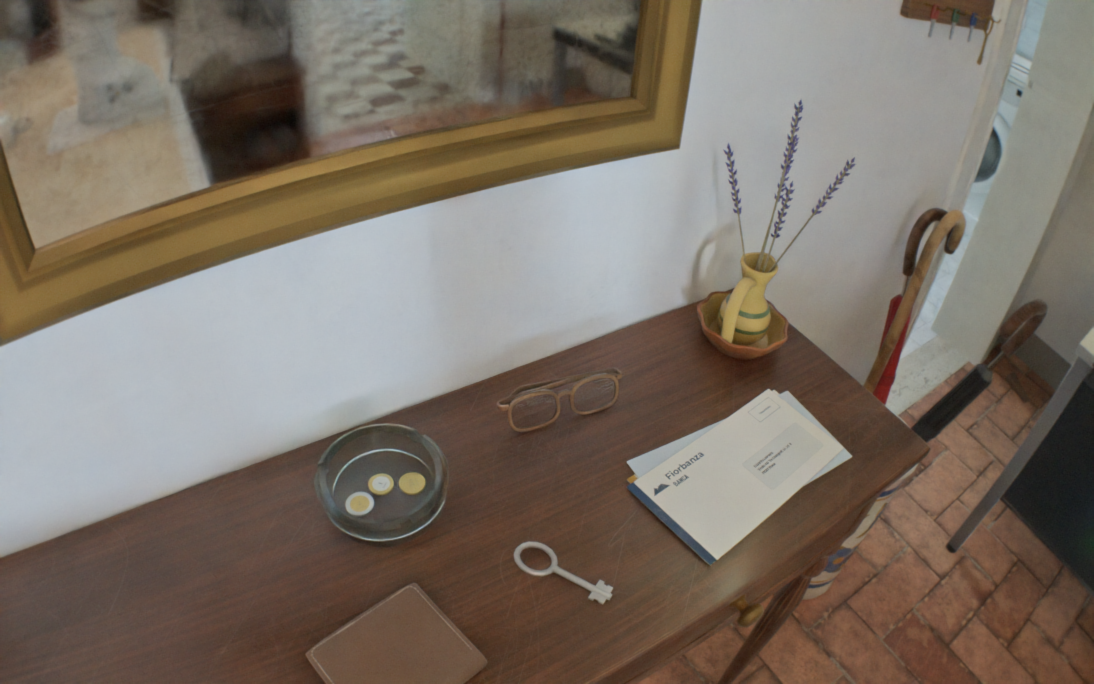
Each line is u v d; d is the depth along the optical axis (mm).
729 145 651
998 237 1850
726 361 766
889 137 881
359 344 606
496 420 679
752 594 676
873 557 1500
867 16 693
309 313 554
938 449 1779
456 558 557
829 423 701
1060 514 1310
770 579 680
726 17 591
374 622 486
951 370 2055
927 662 1273
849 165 615
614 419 689
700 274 826
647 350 772
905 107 858
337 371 610
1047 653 1249
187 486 585
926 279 1251
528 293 685
